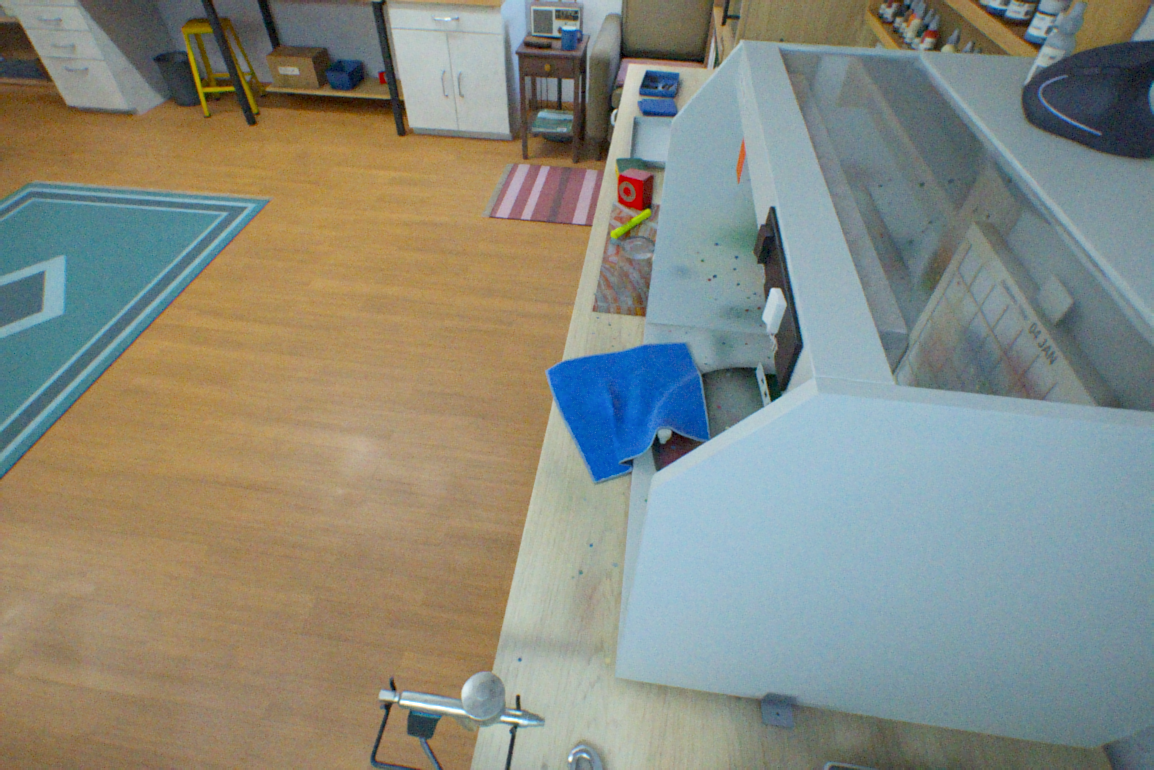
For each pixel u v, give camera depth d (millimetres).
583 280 1100
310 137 3541
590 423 850
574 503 757
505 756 556
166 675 1391
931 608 415
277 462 1837
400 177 3190
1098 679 458
